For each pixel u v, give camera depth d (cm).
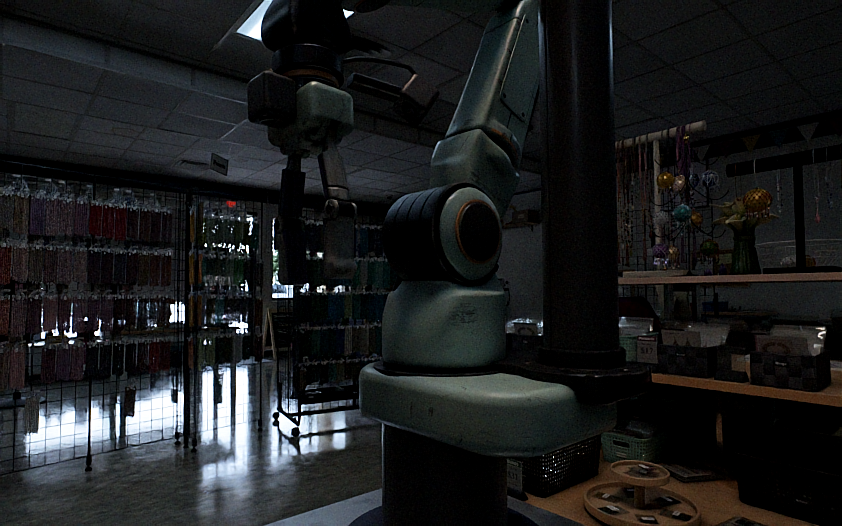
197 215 378.5
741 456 147.0
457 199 36.9
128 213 336.3
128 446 365.7
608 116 34.1
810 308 536.8
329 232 28.9
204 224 376.4
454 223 36.3
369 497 58.8
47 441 378.2
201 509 258.6
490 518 36.1
